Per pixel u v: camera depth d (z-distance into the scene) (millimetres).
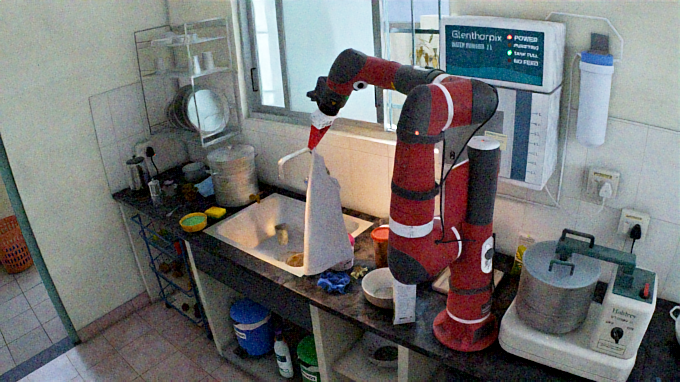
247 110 2357
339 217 1544
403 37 3708
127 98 2395
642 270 1020
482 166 1046
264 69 2242
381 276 1533
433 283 1517
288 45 2031
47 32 1876
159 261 2803
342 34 1822
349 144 1957
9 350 2283
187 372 2247
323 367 1711
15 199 1968
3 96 1770
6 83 1767
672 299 1269
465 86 934
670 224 1203
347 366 1723
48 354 2284
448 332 1275
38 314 2647
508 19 1215
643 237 1255
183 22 2388
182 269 2608
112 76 2282
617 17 1096
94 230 2400
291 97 2151
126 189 2507
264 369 2202
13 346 2320
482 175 1055
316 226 1529
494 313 1371
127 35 2285
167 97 2623
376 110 1859
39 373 2127
